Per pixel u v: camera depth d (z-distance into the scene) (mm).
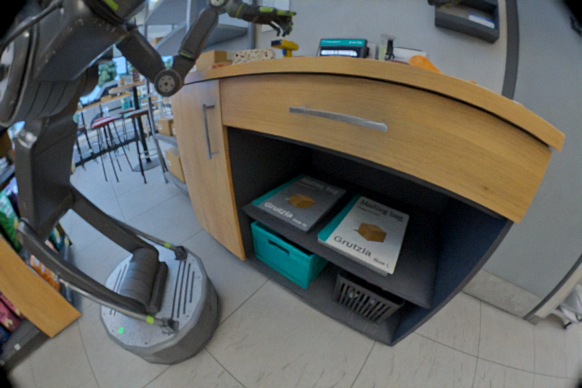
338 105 327
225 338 671
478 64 400
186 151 797
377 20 546
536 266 458
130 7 51
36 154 157
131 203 1406
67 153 288
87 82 229
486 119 183
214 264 997
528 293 503
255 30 882
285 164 919
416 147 277
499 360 413
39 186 196
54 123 183
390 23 525
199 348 552
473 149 216
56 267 248
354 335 709
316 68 300
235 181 698
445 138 240
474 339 572
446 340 616
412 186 810
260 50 450
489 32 258
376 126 269
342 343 681
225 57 588
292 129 413
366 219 694
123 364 439
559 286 324
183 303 550
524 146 151
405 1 428
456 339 605
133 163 2189
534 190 157
